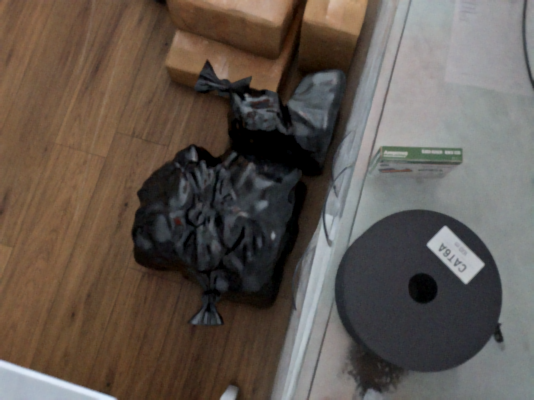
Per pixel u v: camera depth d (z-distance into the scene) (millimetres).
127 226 1858
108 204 1875
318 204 1871
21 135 1930
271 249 1505
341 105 1948
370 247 743
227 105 1950
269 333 1780
